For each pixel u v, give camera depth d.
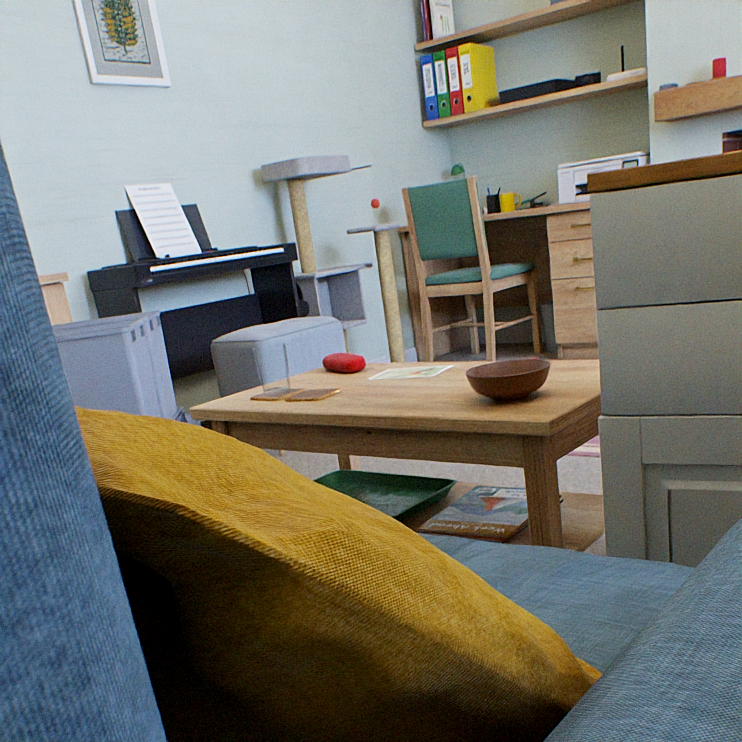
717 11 3.601
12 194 0.148
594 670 0.442
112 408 2.153
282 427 1.821
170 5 3.370
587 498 1.879
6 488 0.137
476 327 4.830
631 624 0.707
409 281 4.706
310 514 0.246
